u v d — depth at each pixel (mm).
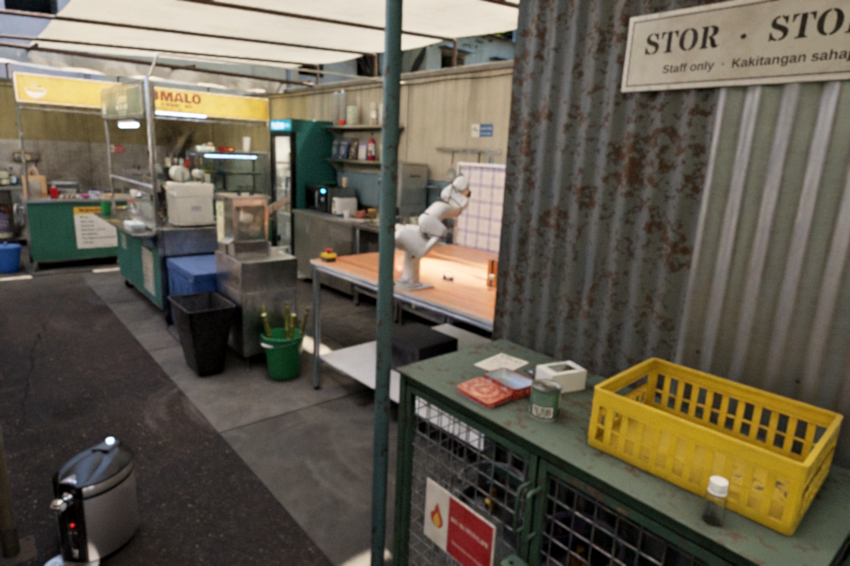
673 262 1443
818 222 1186
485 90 4687
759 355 1316
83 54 5251
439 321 4568
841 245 1161
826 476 1117
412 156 5545
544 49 1689
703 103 1345
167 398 3377
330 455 2835
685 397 1468
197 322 3537
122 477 2064
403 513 1675
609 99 1530
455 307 2503
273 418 3192
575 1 1574
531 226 1806
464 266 3440
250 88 7159
